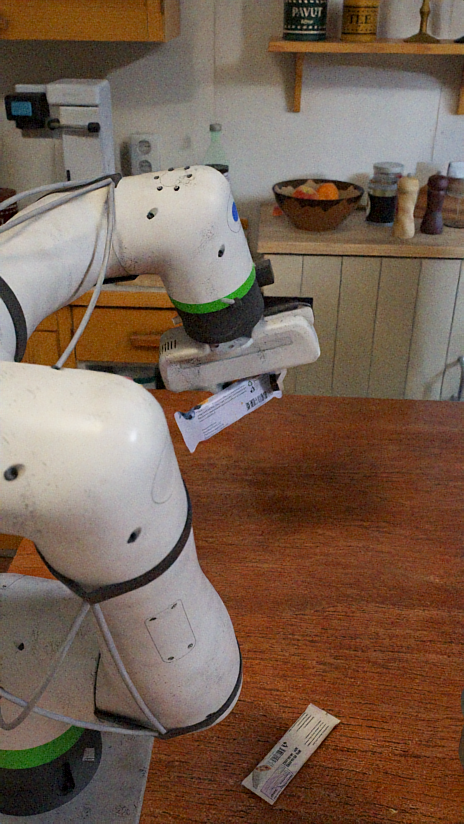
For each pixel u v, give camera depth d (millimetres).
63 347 1882
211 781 918
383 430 1641
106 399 431
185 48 2039
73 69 2080
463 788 913
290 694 1031
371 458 1544
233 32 2014
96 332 1856
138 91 2096
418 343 1980
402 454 1558
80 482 419
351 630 1134
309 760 944
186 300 859
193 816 879
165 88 2089
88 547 454
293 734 960
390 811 887
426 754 952
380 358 2006
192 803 893
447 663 1080
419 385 2037
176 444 1584
